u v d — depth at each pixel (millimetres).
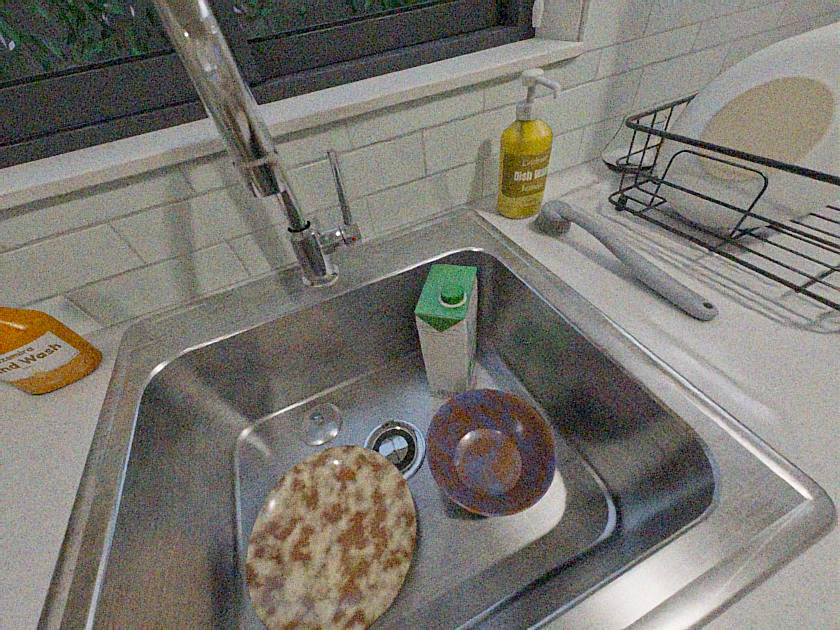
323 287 447
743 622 190
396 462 441
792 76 330
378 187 478
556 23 483
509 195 485
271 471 457
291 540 391
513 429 430
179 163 367
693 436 262
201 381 430
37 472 314
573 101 516
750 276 368
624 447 342
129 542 277
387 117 423
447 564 362
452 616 332
